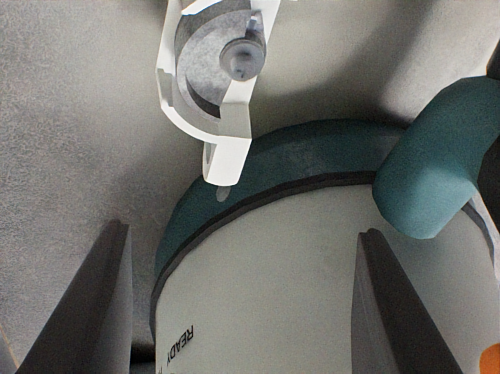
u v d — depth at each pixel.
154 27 0.265
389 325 0.084
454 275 0.276
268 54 0.280
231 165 0.262
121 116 0.292
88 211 0.328
